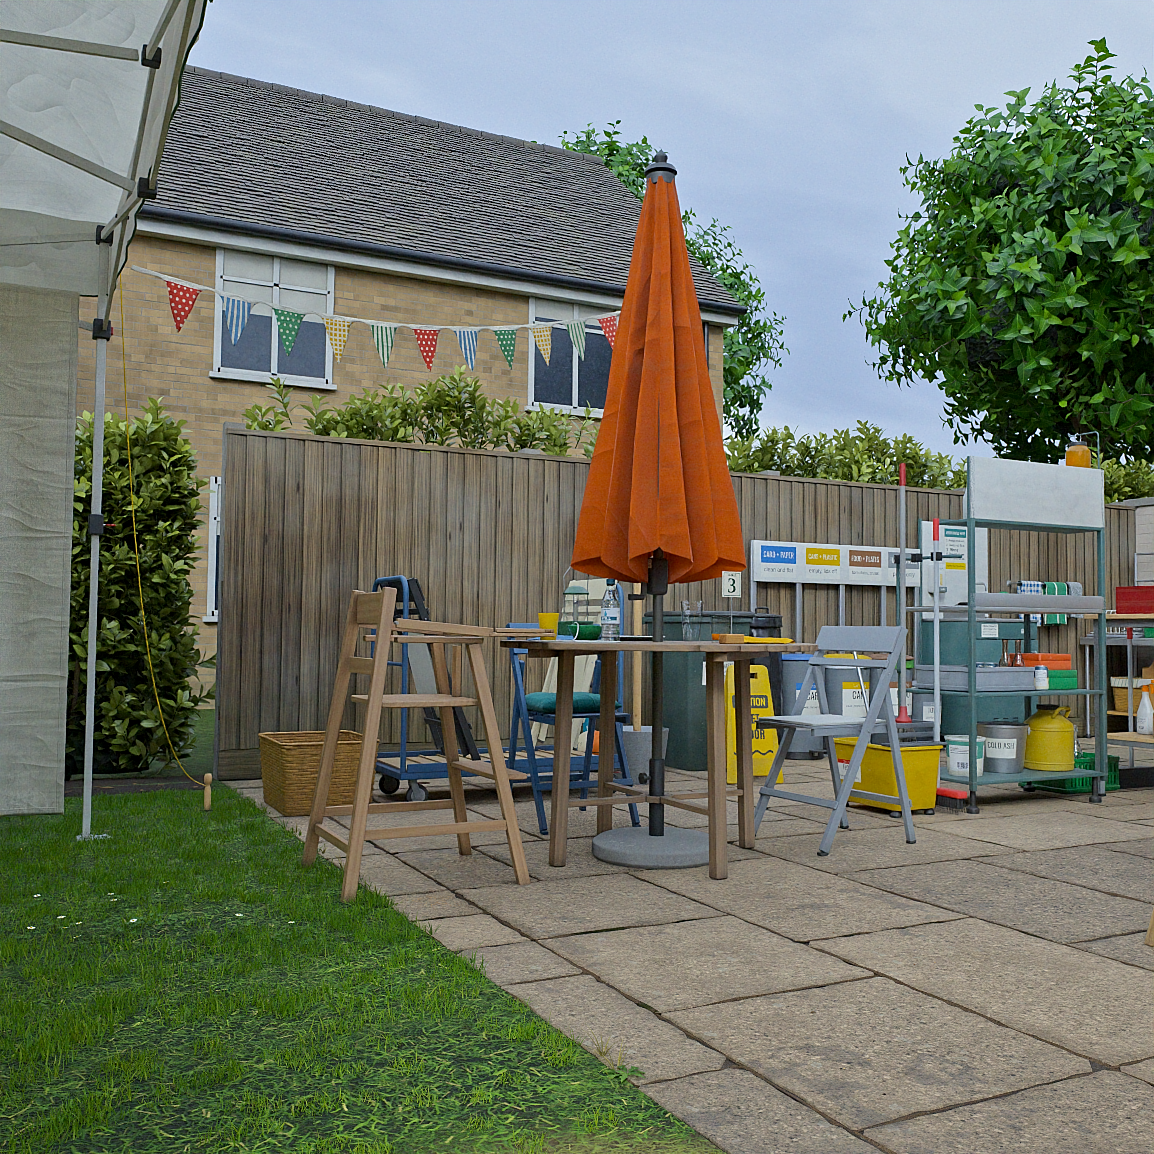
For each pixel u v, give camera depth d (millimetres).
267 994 2337
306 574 5929
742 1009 2331
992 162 11749
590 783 4441
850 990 2462
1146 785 5785
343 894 3196
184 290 4423
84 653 5550
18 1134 1676
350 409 6683
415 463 6226
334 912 3080
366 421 6716
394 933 2826
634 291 3897
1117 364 11362
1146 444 11447
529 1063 2024
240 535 5790
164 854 3764
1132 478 9901
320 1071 1962
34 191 4016
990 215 11933
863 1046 2131
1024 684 5121
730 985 2489
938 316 11429
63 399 4082
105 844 3823
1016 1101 1887
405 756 4854
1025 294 11149
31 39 2727
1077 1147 1721
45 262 4125
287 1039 2130
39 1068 1962
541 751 5626
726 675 5957
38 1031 2146
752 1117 1815
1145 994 2453
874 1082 1961
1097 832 4456
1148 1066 2046
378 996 2383
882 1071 2011
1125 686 8403
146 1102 1843
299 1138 1719
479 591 6368
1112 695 8745
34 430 4050
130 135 3475
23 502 4038
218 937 2784
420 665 5158
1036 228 10880
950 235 12196
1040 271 10988
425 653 5055
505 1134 1739
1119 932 2967
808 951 2759
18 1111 1804
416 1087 1914
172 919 2875
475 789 5473
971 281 12379
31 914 3002
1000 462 5008
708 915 3099
